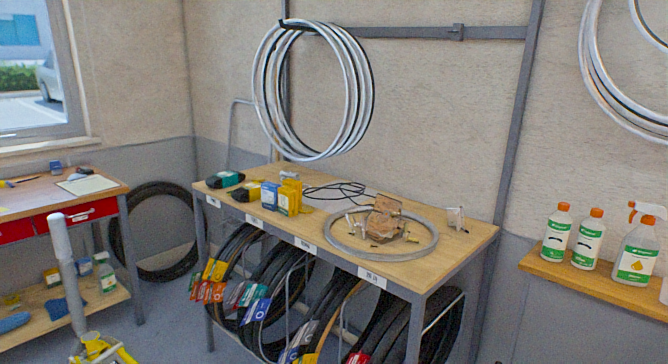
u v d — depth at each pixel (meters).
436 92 1.654
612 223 1.341
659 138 1.144
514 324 1.661
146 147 2.815
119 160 2.701
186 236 3.237
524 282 1.591
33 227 1.923
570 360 1.541
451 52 1.572
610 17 1.217
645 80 1.197
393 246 1.398
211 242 3.278
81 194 2.047
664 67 1.161
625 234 1.324
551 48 1.341
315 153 2.082
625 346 1.401
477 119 1.566
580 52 1.222
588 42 1.148
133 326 2.468
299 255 1.711
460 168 1.662
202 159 3.061
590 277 1.272
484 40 1.479
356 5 1.815
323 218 1.604
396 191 1.909
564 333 1.532
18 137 2.349
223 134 2.790
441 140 1.690
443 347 1.849
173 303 2.689
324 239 1.436
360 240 1.434
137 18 2.567
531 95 1.416
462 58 1.549
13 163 2.275
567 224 1.303
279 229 1.560
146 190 2.838
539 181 1.465
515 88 1.446
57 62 2.398
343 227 1.531
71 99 2.499
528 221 1.526
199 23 2.670
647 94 1.201
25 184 2.175
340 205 1.733
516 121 1.437
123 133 2.679
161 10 2.664
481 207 1.640
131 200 2.766
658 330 1.323
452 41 1.560
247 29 2.358
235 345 2.334
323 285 2.440
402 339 1.327
